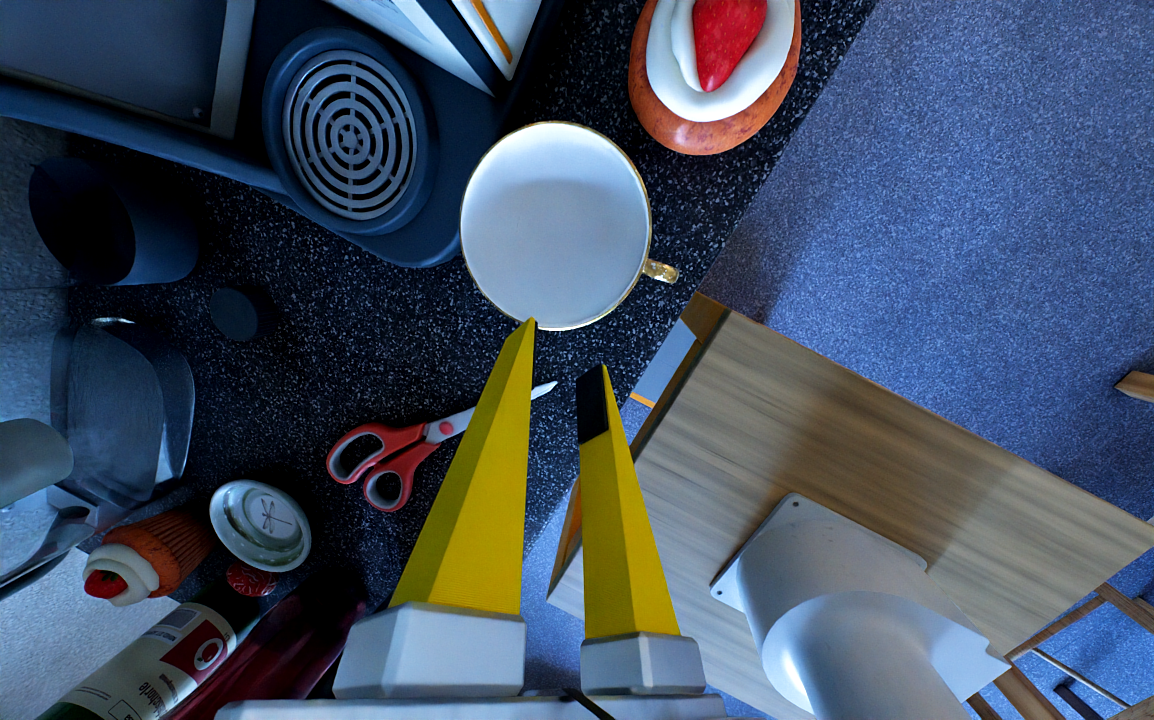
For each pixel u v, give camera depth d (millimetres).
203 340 305
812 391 287
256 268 279
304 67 207
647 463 326
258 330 277
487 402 110
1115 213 901
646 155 221
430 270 260
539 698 72
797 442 301
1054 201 911
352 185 222
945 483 293
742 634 365
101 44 160
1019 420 1067
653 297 244
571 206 230
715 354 290
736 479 318
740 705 1537
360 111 209
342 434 313
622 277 214
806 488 311
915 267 994
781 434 301
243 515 344
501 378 115
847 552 278
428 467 310
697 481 324
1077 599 305
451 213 223
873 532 312
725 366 291
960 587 317
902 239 980
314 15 203
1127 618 1190
